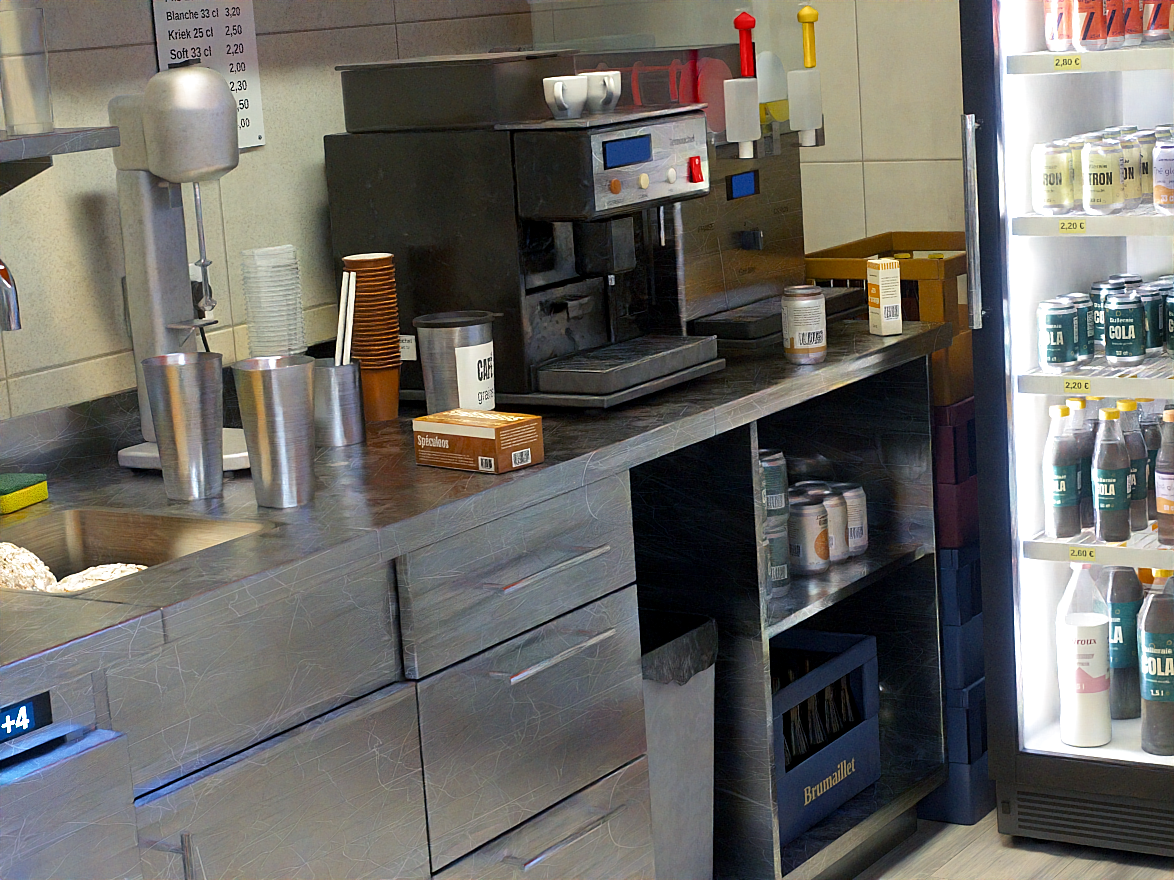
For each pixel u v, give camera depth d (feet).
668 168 11.533
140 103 10.309
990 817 14.212
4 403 10.401
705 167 11.823
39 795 7.700
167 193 10.532
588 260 11.371
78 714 8.028
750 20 12.384
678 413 11.132
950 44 15.012
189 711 8.493
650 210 12.543
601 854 10.675
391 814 9.380
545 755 10.266
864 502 13.458
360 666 9.294
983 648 14.115
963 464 13.726
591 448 10.437
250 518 9.484
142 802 8.238
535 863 9.977
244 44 11.559
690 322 12.617
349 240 11.748
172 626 8.208
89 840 7.897
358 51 12.316
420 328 11.022
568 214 11.048
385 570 9.399
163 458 9.915
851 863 13.363
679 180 11.622
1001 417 13.073
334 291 12.240
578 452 10.368
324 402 10.838
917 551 13.589
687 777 11.817
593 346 11.853
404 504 9.549
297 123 11.941
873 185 15.474
